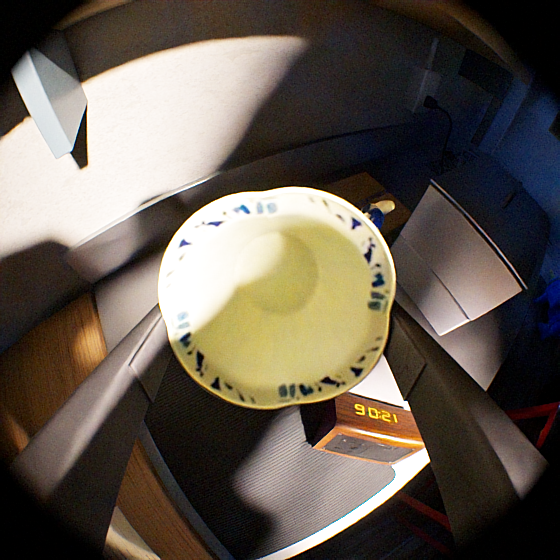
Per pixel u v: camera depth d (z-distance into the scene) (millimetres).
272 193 63
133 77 184
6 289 246
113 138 231
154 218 362
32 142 155
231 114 303
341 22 225
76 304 357
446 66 375
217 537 189
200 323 85
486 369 304
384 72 345
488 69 313
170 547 170
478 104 606
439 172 569
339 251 89
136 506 202
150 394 58
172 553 164
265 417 285
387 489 227
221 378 82
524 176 1167
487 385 289
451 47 316
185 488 227
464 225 218
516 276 178
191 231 67
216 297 102
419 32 266
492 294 213
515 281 177
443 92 466
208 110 279
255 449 263
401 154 597
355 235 70
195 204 392
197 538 189
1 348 299
